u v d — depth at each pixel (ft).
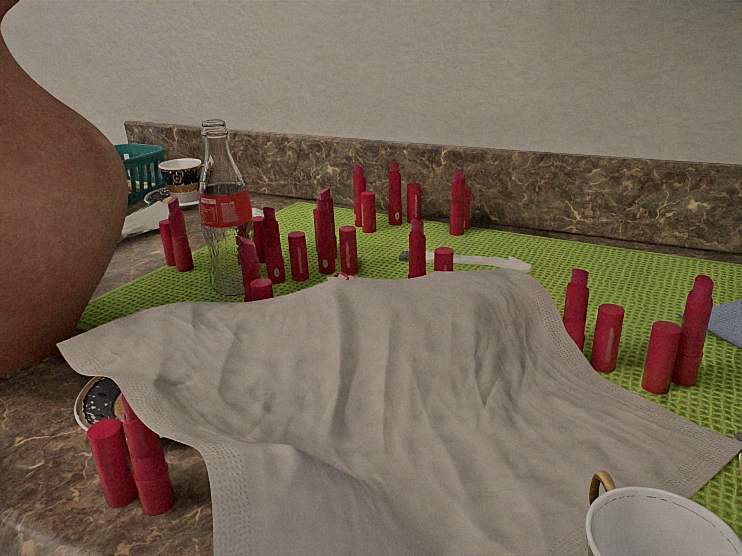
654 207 2.262
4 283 1.331
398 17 2.492
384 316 1.408
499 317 1.450
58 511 1.170
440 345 1.388
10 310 1.406
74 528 1.130
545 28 2.251
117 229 1.578
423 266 1.869
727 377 1.494
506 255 2.253
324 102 2.814
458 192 2.383
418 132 2.652
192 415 1.047
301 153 2.915
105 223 1.494
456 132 2.570
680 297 1.894
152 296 2.020
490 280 1.540
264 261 2.254
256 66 2.912
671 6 2.049
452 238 2.436
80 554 1.080
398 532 1.023
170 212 2.113
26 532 1.135
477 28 2.363
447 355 1.385
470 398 1.361
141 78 3.289
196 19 2.967
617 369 1.537
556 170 2.375
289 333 1.401
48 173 1.333
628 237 2.349
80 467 1.280
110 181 1.498
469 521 1.099
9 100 1.361
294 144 2.913
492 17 2.322
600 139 2.314
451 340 1.392
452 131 2.576
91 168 1.438
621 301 1.881
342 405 1.304
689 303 1.392
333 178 2.885
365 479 1.105
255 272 1.731
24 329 1.499
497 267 2.153
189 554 1.065
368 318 1.404
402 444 1.264
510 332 1.465
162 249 2.444
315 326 1.397
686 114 2.151
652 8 2.075
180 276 2.166
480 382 1.384
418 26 2.468
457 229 2.446
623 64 2.179
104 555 1.072
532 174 2.426
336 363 1.357
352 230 2.061
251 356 1.365
